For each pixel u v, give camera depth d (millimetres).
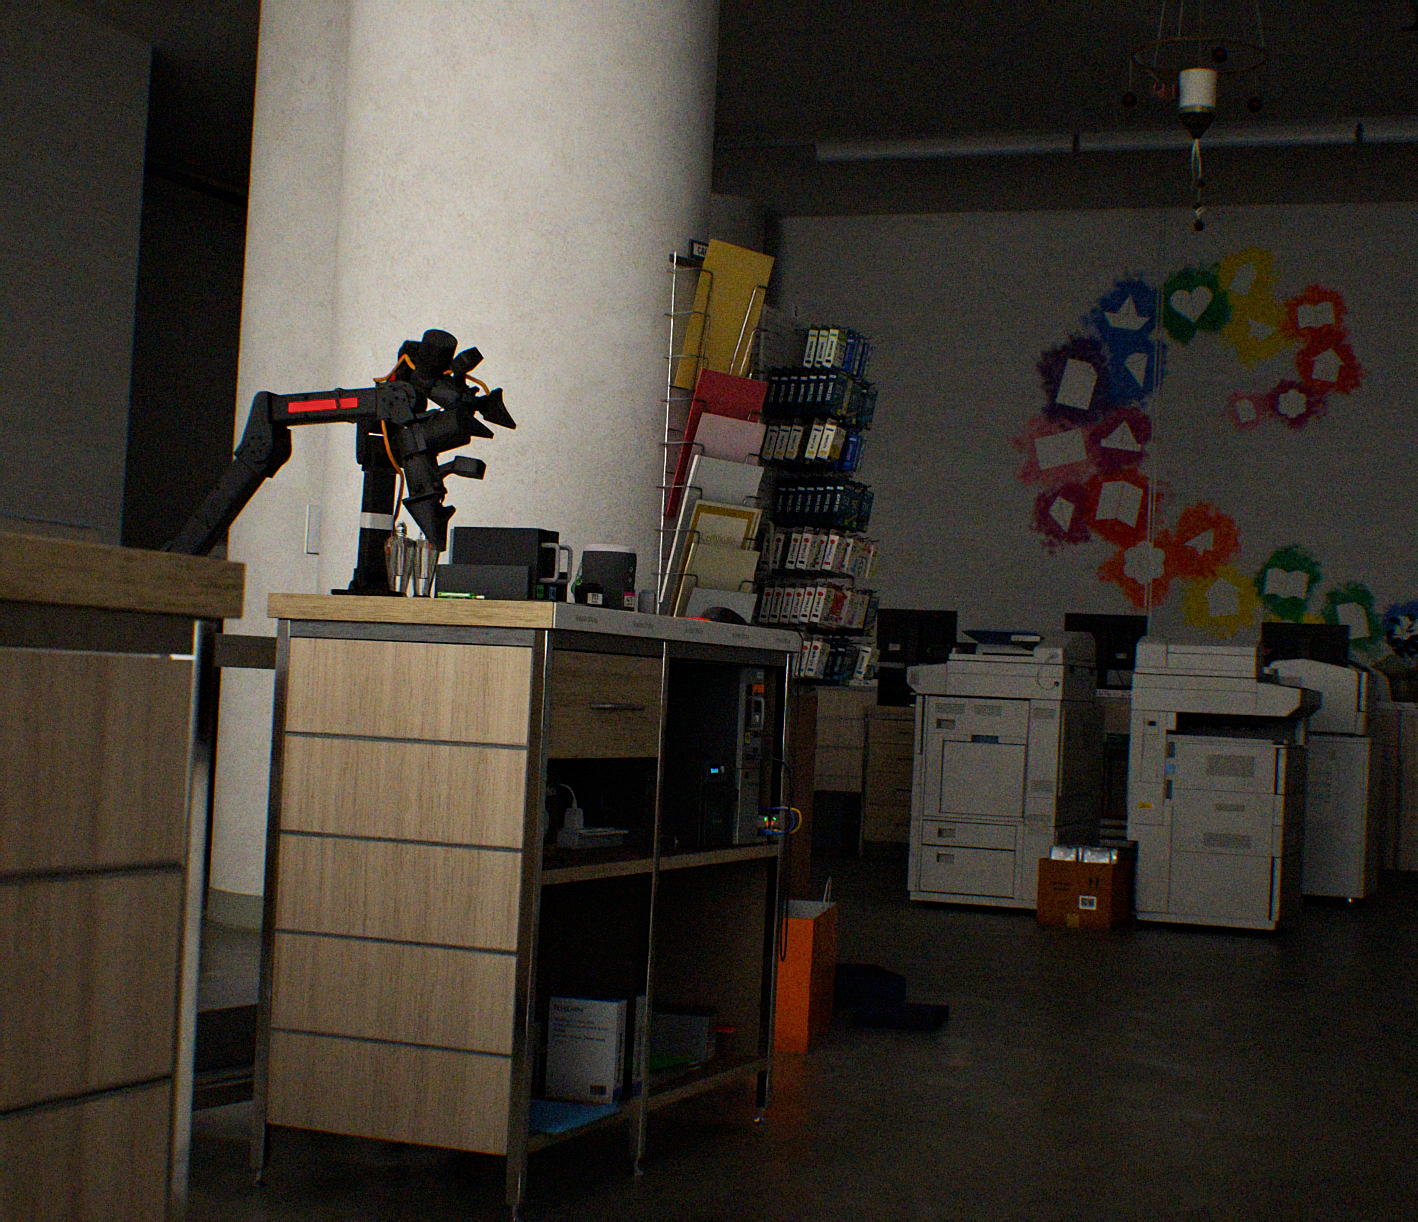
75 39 12516
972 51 12503
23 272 12197
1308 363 15709
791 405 6497
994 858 9671
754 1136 4521
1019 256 16490
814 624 6541
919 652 13334
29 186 12216
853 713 13111
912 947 8166
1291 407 15736
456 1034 3727
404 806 3782
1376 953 8655
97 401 12808
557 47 5535
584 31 5551
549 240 5519
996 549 16443
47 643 1529
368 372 5631
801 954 5648
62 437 12541
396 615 3790
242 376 8025
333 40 7827
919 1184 4135
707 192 5875
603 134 5565
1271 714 9156
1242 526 15819
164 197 17433
